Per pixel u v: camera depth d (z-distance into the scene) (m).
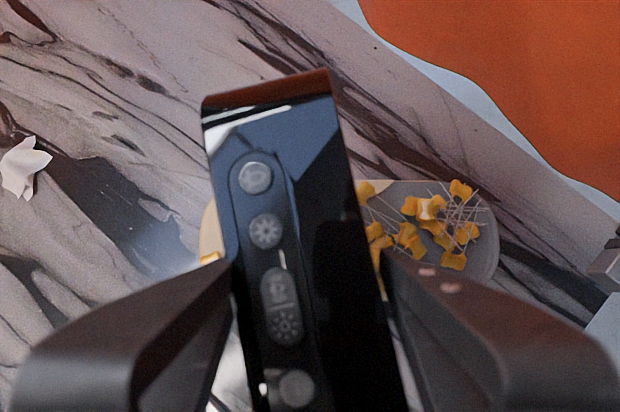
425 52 0.537
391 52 0.560
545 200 0.518
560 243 0.508
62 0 0.589
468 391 0.102
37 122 0.556
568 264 0.503
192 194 0.532
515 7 0.403
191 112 0.552
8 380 0.497
